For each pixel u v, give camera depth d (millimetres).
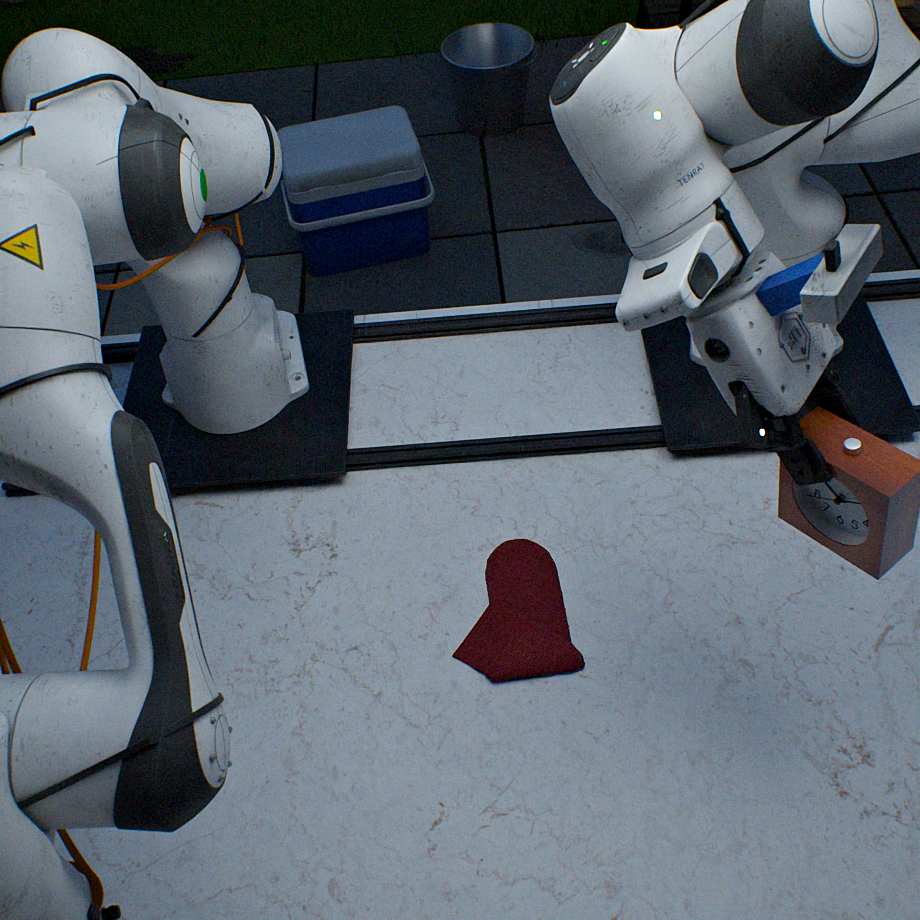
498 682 1033
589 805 943
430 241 2938
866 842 902
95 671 642
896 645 1024
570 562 1121
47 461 607
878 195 2916
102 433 618
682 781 951
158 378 1329
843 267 682
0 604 1145
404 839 936
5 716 603
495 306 1413
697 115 723
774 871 892
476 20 3787
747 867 896
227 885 922
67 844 685
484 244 2909
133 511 615
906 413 1188
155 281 1095
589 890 894
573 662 1029
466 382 1316
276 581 1136
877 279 1387
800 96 658
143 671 610
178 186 706
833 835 908
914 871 883
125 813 600
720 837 915
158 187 697
